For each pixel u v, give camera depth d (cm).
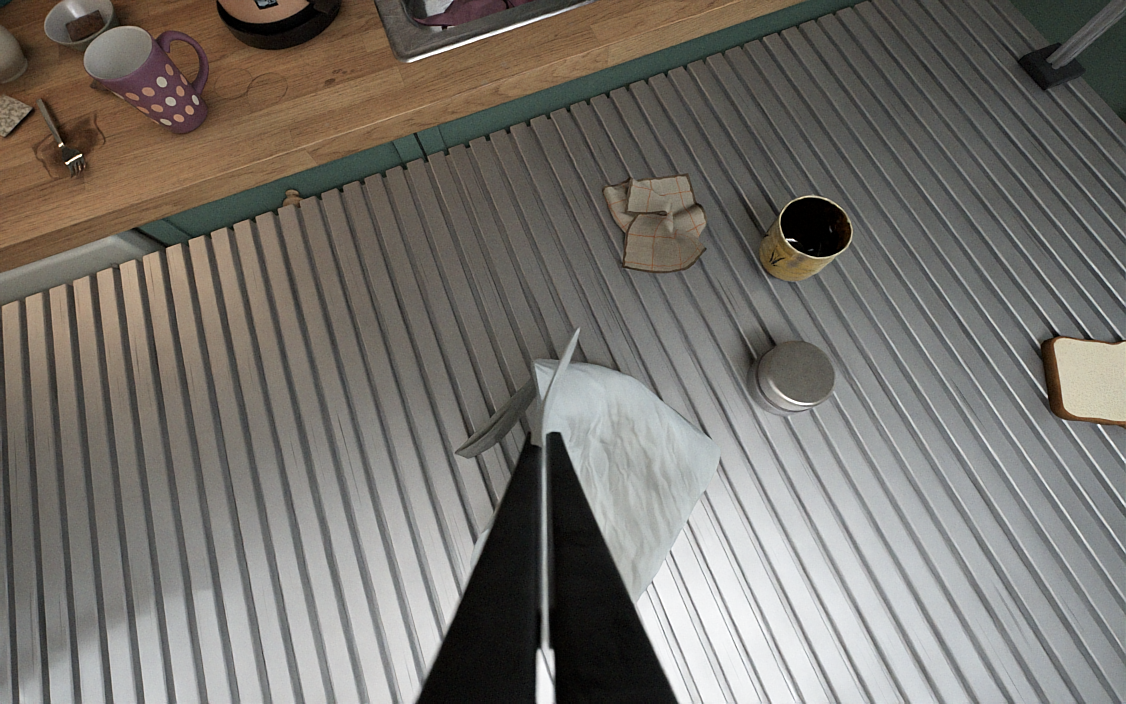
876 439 51.7
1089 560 48.4
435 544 50.3
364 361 57.3
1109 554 47.7
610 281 58.3
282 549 50.7
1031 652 45.5
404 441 53.6
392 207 63.5
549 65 64.4
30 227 59.7
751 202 60.8
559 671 7.6
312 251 62.4
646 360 55.3
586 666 7.5
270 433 54.5
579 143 64.4
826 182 61.2
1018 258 57.2
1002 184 60.2
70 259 66.9
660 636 47.0
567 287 58.3
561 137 65.3
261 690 47.0
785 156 62.6
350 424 54.3
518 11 66.9
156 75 55.4
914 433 52.3
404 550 50.2
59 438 55.8
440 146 75.7
